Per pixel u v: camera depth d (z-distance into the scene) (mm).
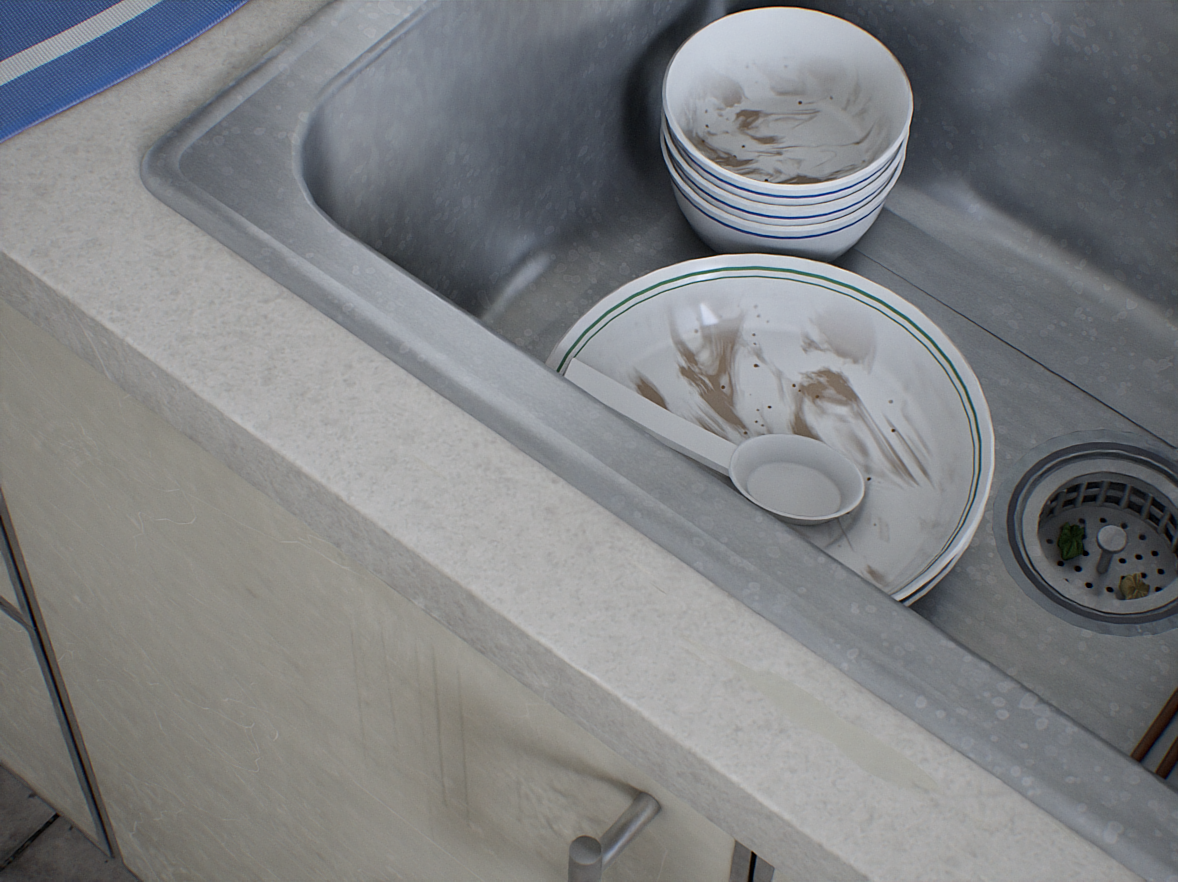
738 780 807
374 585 959
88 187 951
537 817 1006
